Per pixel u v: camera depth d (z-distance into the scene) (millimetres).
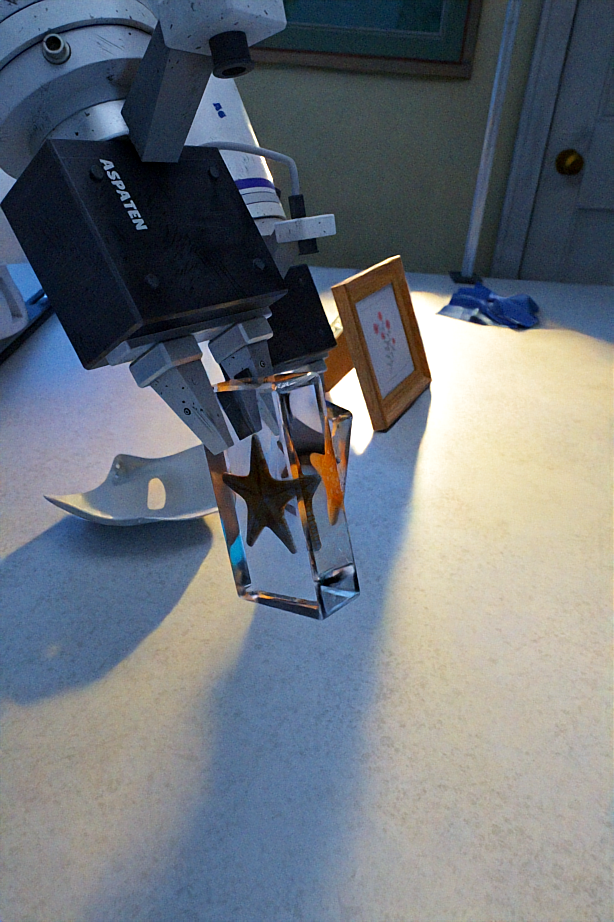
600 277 1945
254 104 1725
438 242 1891
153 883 356
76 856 366
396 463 758
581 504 709
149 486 684
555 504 706
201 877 361
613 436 854
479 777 423
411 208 1847
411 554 616
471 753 438
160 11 264
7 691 456
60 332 1040
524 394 951
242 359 341
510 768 430
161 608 534
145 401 852
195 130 573
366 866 371
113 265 276
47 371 911
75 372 914
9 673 469
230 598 549
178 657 492
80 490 670
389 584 578
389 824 393
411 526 654
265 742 435
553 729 459
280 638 515
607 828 400
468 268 1448
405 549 622
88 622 516
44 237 293
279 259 585
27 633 502
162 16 264
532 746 446
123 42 291
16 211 298
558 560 623
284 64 1663
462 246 1896
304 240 554
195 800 398
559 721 465
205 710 453
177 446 759
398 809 401
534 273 1933
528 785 421
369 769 423
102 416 809
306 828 388
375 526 650
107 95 299
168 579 564
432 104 1725
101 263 278
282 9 271
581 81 1700
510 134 1758
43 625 510
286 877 364
